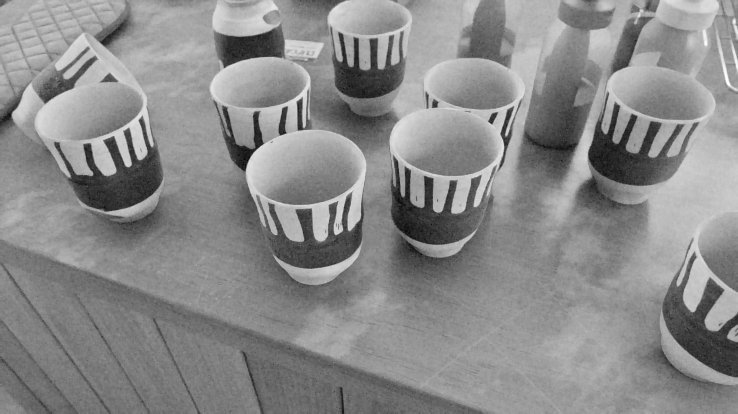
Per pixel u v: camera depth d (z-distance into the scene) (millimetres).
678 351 349
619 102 423
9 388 930
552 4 771
